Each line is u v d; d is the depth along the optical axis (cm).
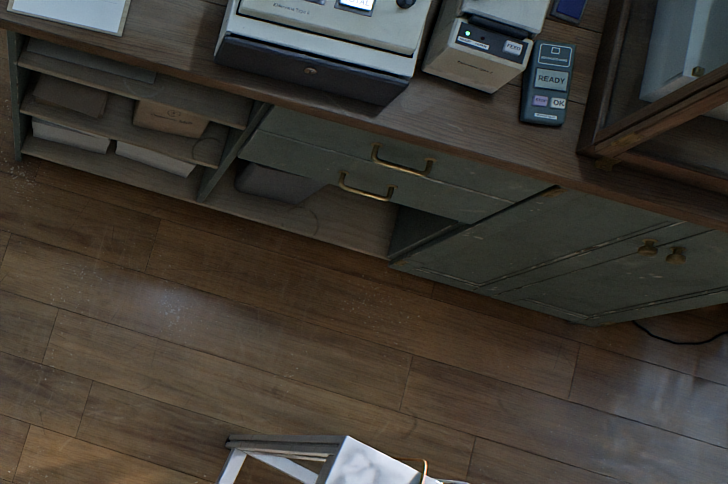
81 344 234.0
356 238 226.0
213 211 238.7
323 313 233.1
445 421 227.4
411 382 229.4
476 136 145.1
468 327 231.2
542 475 224.4
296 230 226.9
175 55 149.3
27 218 240.2
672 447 224.4
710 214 141.7
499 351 229.9
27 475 228.8
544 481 224.1
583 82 146.0
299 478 212.9
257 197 228.7
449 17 141.0
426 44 148.1
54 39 152.6
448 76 145.1
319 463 226.8
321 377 230.4
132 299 235.5
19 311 236.0
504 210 169.6
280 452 177.9
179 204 239.4
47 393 232.1
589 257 178.0
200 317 234.1
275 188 217.8
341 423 228.2
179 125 195.5
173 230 238.3
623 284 188.4
